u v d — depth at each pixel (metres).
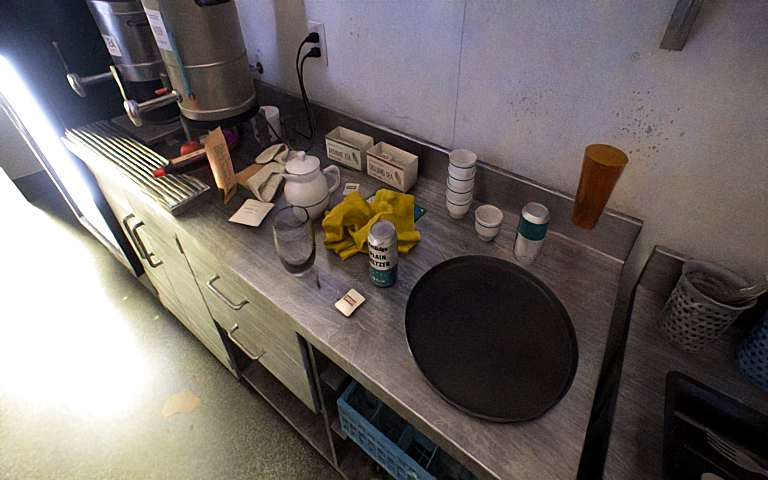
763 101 0.638
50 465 1.416
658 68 0.696
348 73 1.172
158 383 1.641
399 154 1.112
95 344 1.786
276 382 1.482
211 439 1.471
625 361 0.729
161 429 1.499
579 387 0.644
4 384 1.649
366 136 1.166
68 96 1.313
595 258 0.882
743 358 0.711
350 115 1.213
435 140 1.086
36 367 1.704
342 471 1.250
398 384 0.646
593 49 0.743
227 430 1.496
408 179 1.066
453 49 0.920
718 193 0.729
